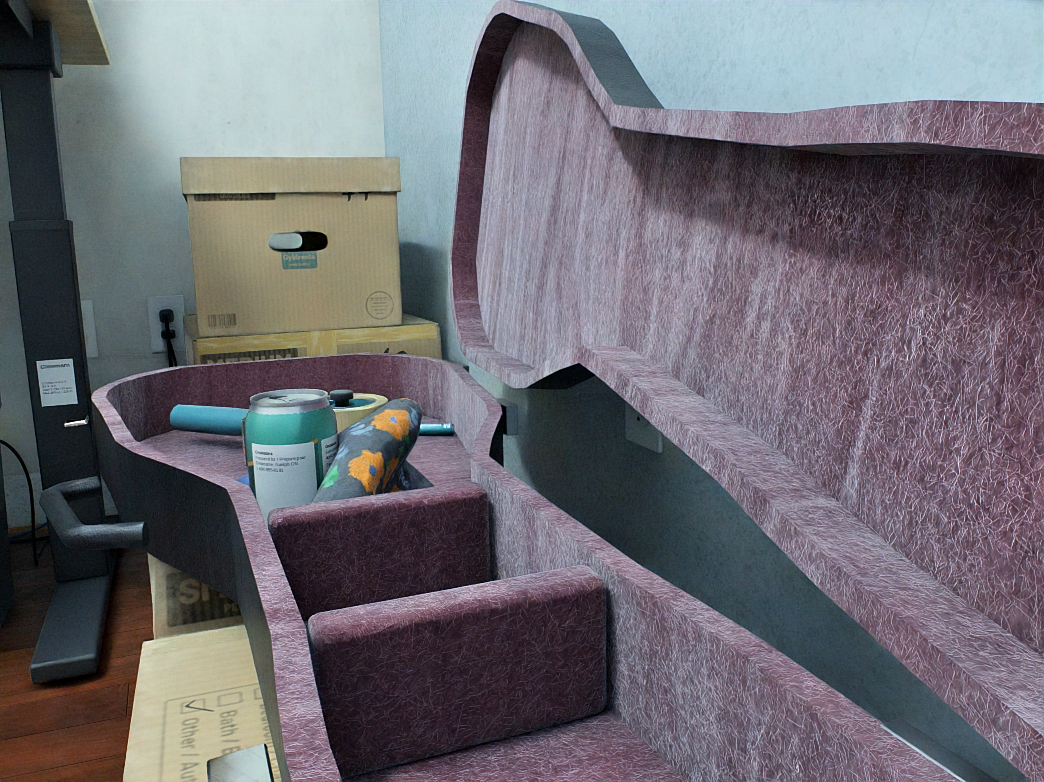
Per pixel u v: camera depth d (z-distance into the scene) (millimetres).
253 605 431
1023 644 271
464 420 929
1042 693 244
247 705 449
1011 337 283
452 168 1399
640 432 883
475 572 556
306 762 257
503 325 993
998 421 287
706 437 428
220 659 500
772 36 646
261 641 401
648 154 593
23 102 1191
